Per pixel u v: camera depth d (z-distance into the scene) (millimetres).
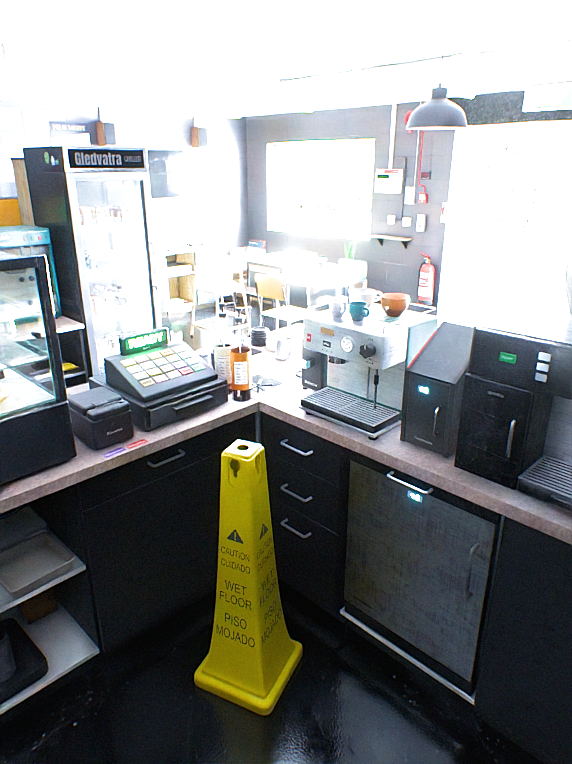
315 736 1825
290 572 2325
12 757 1765
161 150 6535
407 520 1810
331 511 2042
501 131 5172
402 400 1866
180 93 4913
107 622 1984
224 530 1805
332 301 1856
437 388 1652
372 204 6305
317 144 6833
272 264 6052
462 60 3375
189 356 2111
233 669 1944
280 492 2233
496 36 2734
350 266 5706
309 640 2192
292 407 2071
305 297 6822
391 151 5943
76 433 1832
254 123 7268
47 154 3476
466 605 1727
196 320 6662
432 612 1835
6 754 1774
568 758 1589
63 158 3346
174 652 2141
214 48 2992
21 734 1836
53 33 2633
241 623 1884
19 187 5102
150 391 1900
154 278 3990
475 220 5584
